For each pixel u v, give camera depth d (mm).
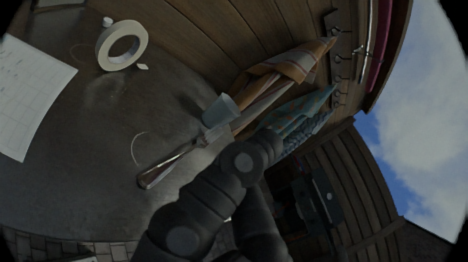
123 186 117
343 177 1373
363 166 1241
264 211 66
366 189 1143
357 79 798
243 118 573
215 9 306
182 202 53
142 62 247
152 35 311
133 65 219
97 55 119
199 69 472
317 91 714
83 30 127
